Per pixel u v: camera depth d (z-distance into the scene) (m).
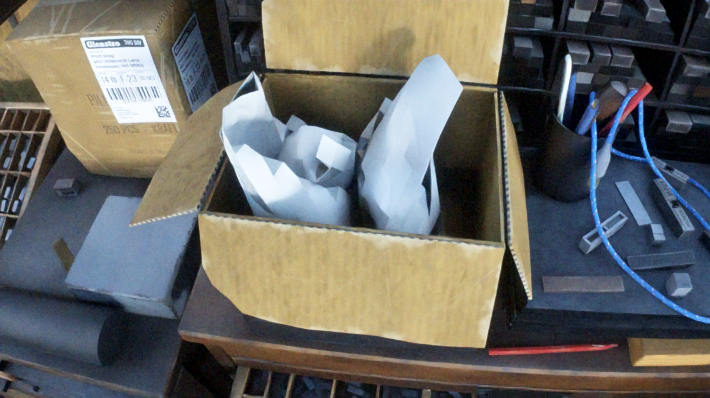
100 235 0.647
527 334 0.541
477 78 0.474
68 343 0.550
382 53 0.475
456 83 0.393
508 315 0.479
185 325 0.562
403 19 0.451
